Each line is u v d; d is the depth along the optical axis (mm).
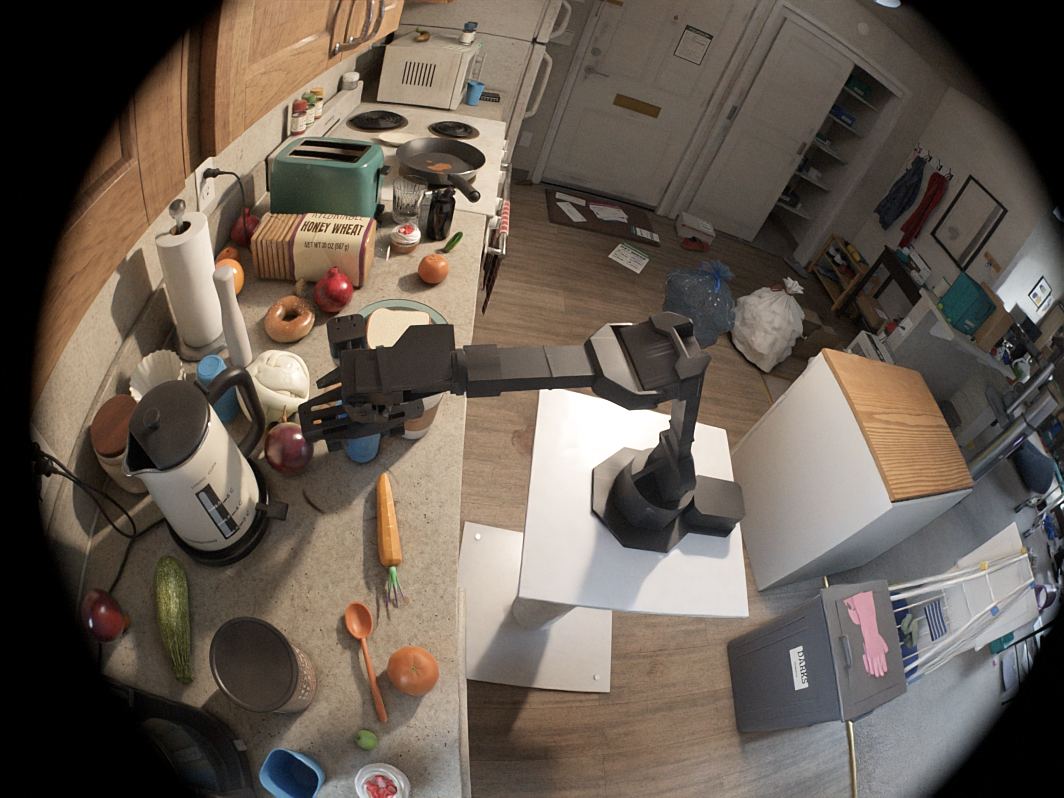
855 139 3156
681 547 843
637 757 1273
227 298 581
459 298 944
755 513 1874
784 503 1712
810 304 3481
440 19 1547
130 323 544
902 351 2562
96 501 373
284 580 535
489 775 1128
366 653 504
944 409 3134
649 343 525
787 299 2453
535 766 1183
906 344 2508
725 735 1378
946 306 2151
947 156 2427
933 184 2577
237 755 340
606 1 2144
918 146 2663
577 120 2869
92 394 452
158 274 608
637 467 817
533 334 2281
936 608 1392
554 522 803
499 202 1329
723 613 782
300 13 311
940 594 1534
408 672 482
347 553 590
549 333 2317
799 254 3888
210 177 670
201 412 409
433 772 448
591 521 824
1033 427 1888
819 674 1114
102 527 442
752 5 2075
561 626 1494
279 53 322
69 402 389
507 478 1788
